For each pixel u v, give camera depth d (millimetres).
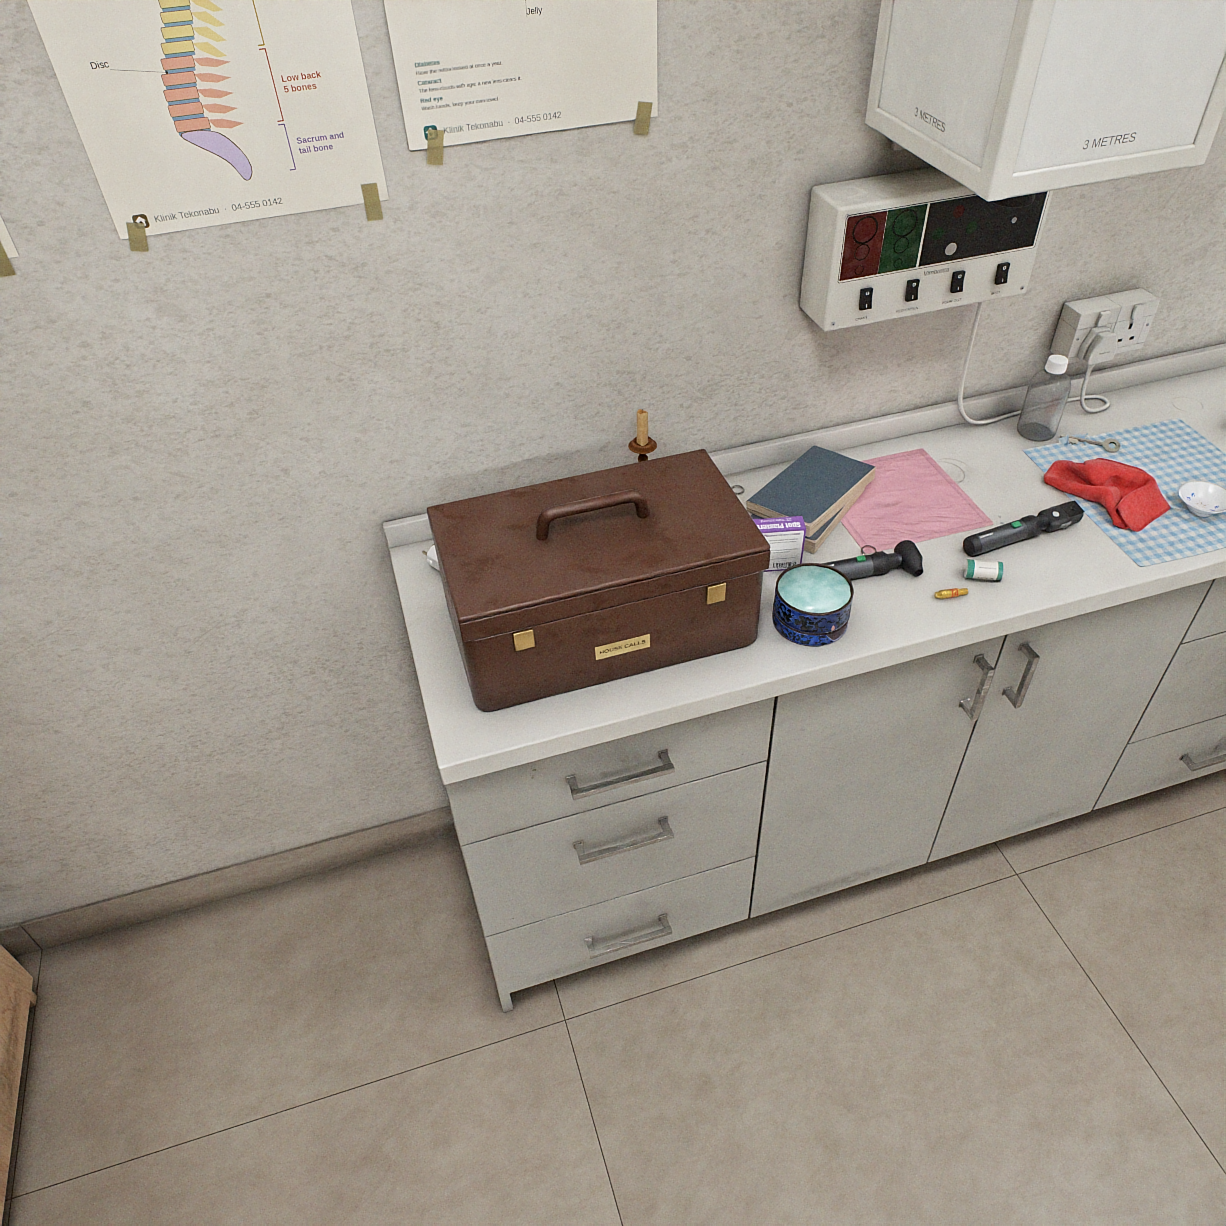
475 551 1168
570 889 1462
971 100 979
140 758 1589
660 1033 1670
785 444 1539
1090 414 1631
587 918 1535
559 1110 1586
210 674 1517
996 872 1869
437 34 1033
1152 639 1490
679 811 1410
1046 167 984
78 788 1592
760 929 1801
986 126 967
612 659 1205
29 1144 1577
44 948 1822
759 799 1454
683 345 1381
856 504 1477
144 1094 1627
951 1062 1618
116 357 1157
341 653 1570
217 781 1678
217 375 1208
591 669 1205
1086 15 891
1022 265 1359
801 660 1250
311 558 1430
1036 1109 1561
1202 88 978
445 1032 1684
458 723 1194
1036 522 1387
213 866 1823
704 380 1431
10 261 1056
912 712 1422
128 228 1068
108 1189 1525
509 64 1073
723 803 1431
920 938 1777
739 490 1514
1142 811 1956
